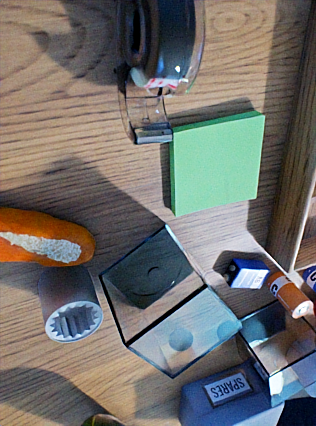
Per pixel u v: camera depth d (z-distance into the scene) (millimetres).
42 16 206
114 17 220
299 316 403
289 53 278
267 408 461
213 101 275
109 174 275
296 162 315
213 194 312
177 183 292
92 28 218
